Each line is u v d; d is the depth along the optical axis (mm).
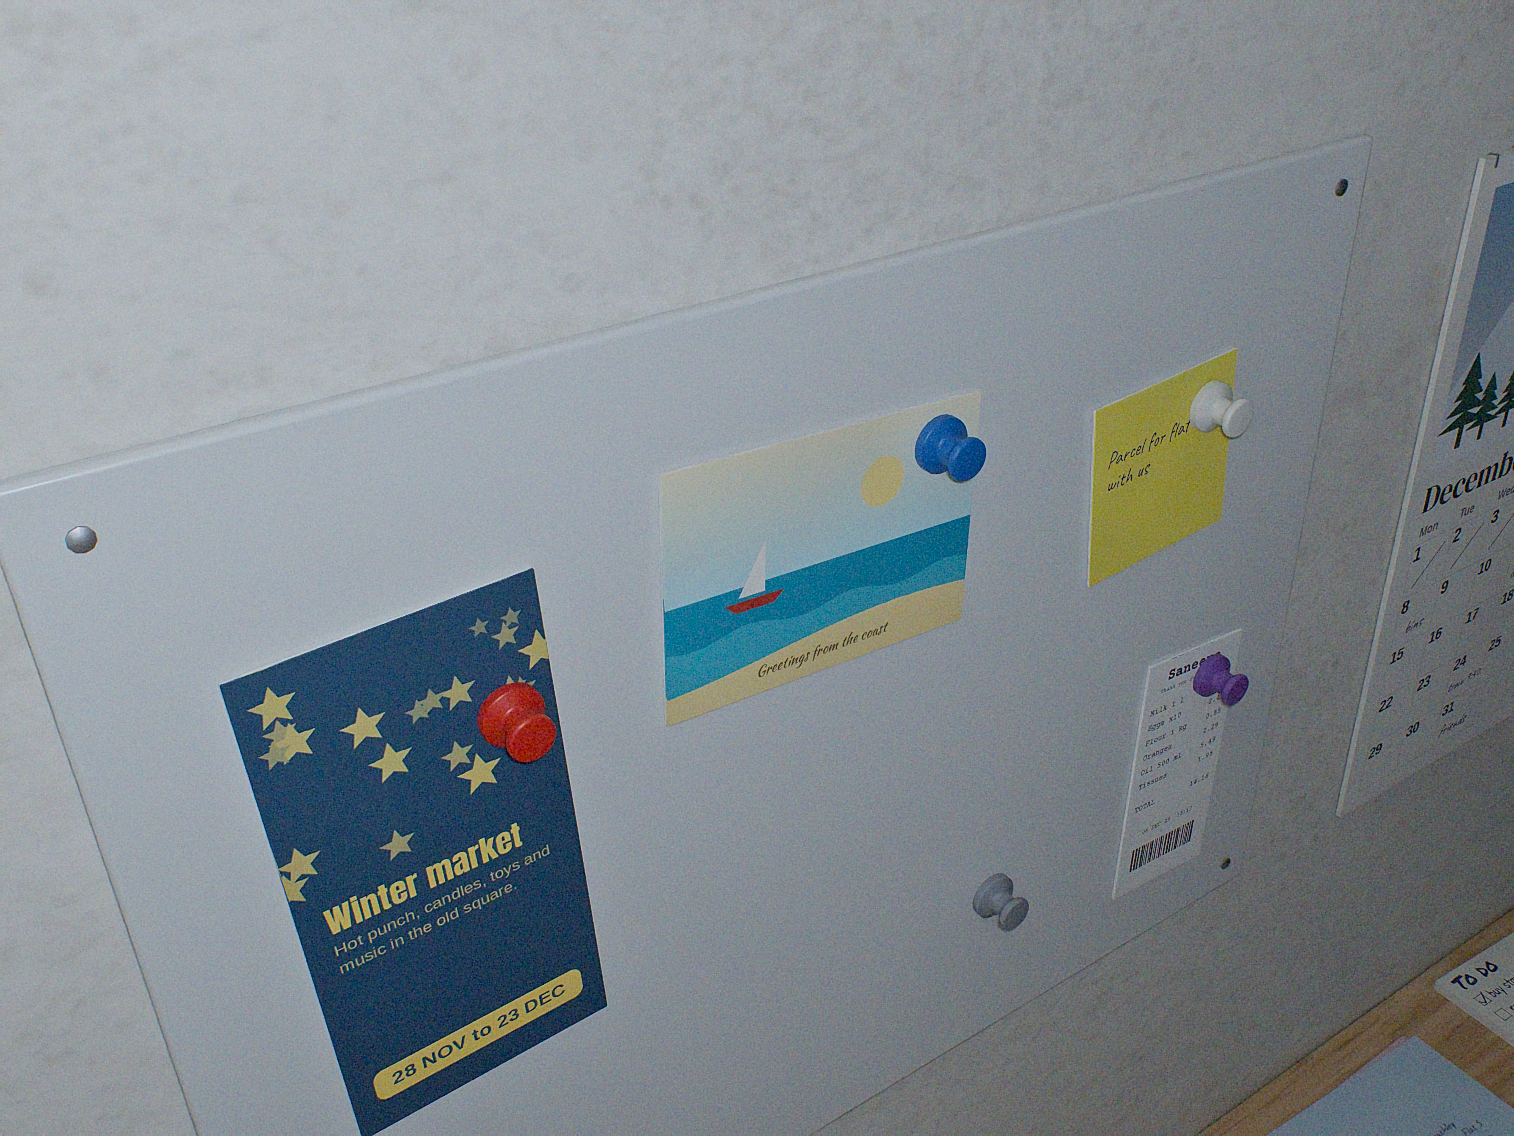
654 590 511
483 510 457
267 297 400
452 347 438
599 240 452
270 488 413
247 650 430
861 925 664
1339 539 787
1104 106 554
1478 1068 1041
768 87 465
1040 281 559
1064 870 746
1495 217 735
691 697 539
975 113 518
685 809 565
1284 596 761
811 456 525
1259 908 916
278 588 427
